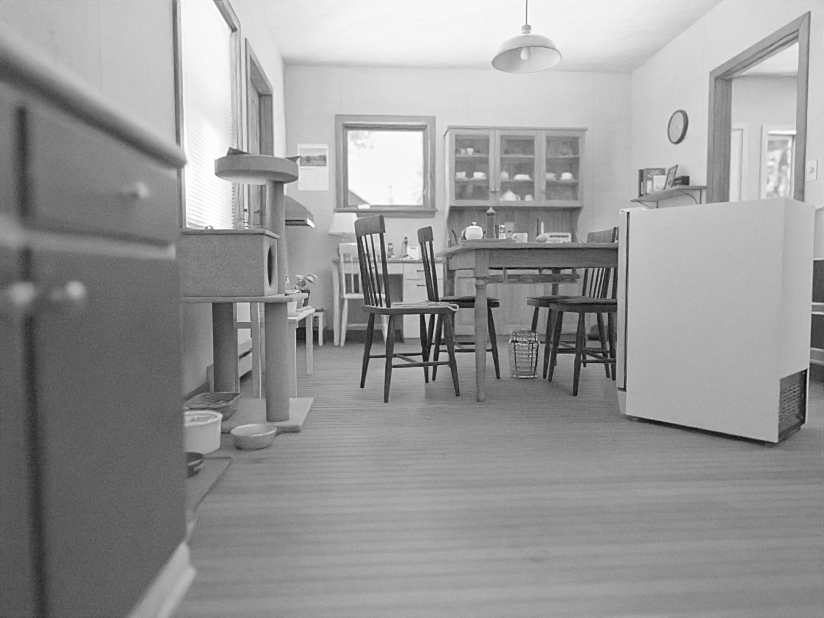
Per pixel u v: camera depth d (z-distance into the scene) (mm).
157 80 2111
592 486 1592
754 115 5563
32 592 600
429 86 5329
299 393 2887
